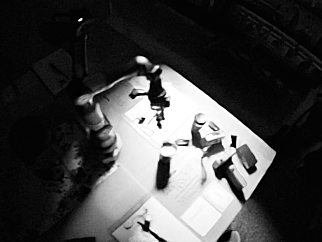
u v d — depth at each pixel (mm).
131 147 1021
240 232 1553
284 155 1965
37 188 850
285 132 1925
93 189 896
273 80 2492
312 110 1995
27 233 746
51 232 771
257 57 2677
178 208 897
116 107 1123
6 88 1100
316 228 1477
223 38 2573
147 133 1062
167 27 2749
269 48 2047
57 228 784
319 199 1747
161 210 881
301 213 1665
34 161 916
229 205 926
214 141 1043
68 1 2902
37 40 2394
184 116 1138
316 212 1650
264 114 2195
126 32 2604
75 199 860
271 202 1706
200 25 2870
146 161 994
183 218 876
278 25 2267
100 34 1411
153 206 886
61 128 1022
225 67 2482
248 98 2280
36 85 1132
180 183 957
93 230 806
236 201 938
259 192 1746
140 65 662
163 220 859
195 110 1169
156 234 817
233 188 970
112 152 945
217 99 2216
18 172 876
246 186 981
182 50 2539
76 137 1009
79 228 801
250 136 1129
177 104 1172
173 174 975
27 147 821
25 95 1091
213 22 2959
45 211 806
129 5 2949
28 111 1045
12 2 2846
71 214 826
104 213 850
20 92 1098
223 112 1189
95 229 809
